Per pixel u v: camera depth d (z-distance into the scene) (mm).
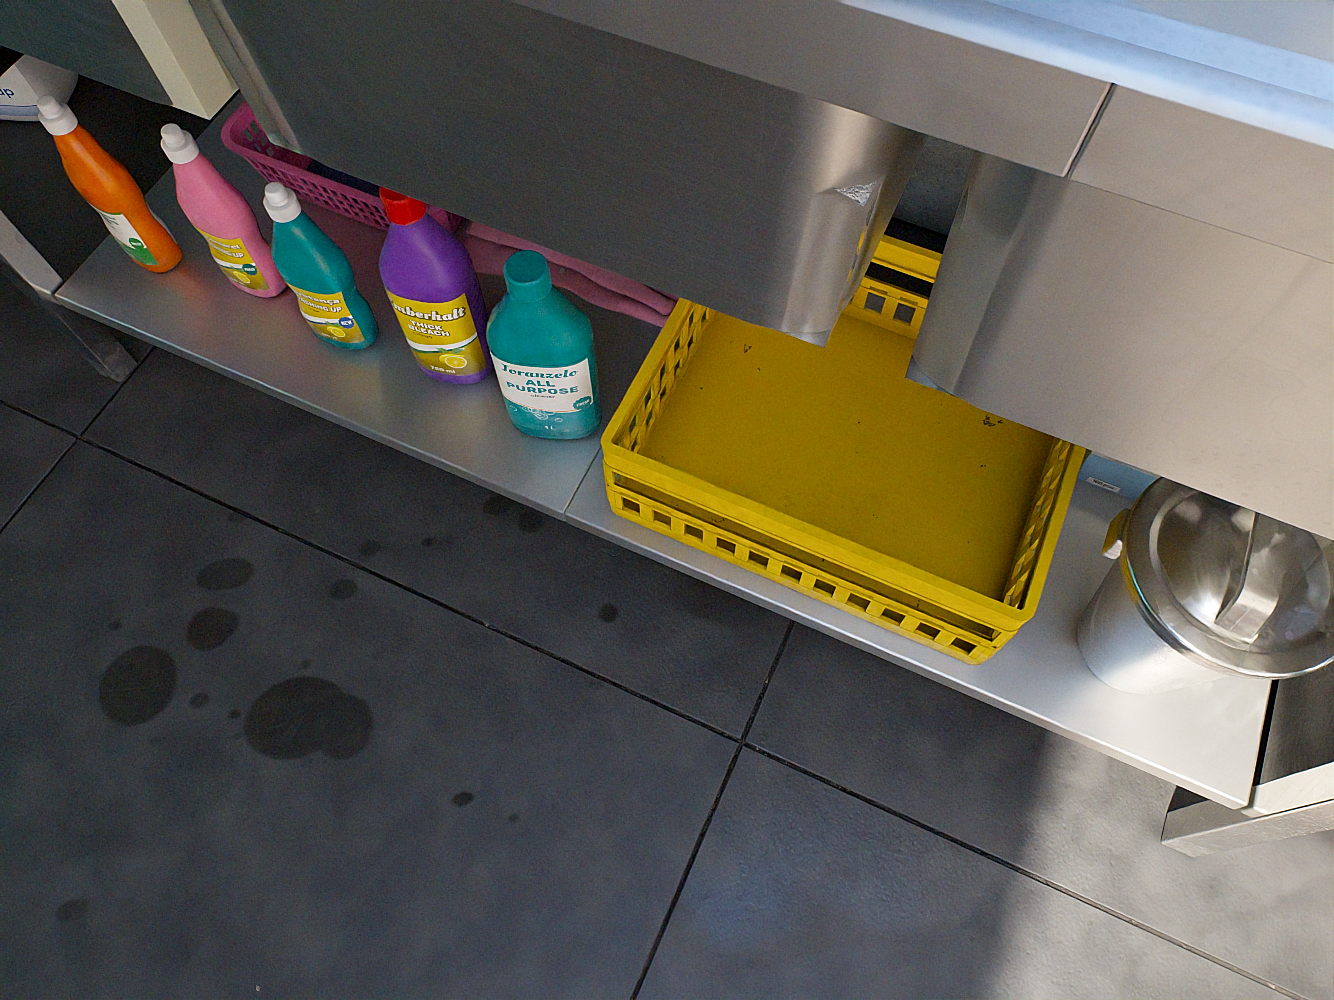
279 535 1177
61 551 1169
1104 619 844
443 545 1170
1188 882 1001
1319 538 753
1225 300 429
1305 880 1001
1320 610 727
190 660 1108
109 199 1021
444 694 1090
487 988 960
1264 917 986
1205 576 732
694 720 1079
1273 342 437
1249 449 507
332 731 1072
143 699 1088
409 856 1015
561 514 1001
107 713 1082
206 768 1055
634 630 1122
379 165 637
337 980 964
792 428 1034
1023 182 428
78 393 1267
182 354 1099
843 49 357
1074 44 325
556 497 1003
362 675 1100
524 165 568
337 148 642
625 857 1013
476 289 964
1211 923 984
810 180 480
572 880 1004
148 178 1431
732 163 490
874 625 941
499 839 1022
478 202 624
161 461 1222
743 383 1059
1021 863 1009
